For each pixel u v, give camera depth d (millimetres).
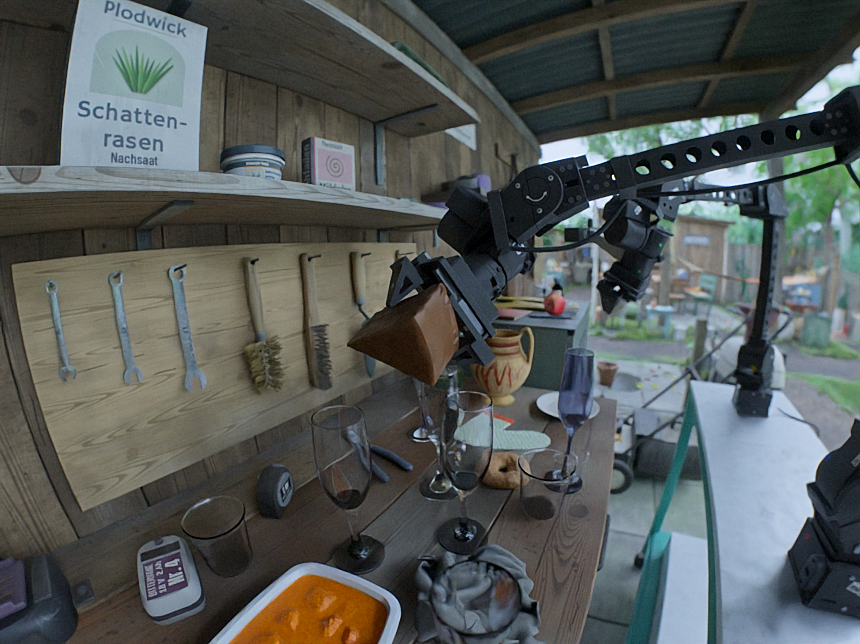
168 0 268
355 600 284
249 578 327
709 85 1395
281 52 454
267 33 394
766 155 203
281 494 445
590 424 674
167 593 249
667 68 1354
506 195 338
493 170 1585
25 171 152
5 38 188
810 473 367
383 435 694
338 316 765
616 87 1505
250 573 334
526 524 416
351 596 289
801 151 189
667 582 664
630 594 903
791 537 272
